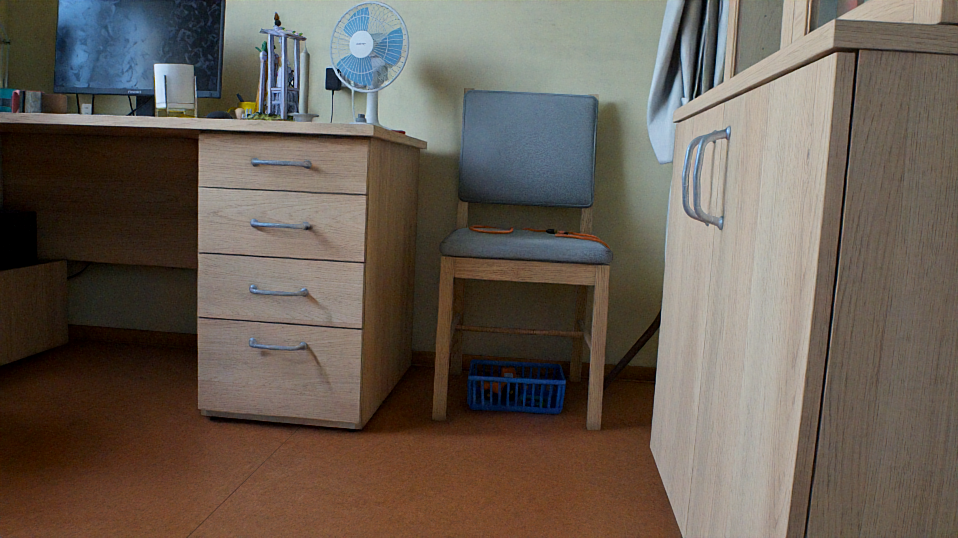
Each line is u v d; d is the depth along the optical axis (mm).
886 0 766
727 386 990
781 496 740
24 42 2590
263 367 1853
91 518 1340
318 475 1601
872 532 709
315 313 1824
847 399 697
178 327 2655
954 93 656
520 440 1884
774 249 820
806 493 712
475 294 2538
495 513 1463
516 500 1528
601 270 1948
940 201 668
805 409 703
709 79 1952
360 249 1795
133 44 2303
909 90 660
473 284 2534
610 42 2401
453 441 1853
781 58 810
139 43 2302
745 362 909
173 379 2250
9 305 2260
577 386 2410
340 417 1849
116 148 2471
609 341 2512
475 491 1562
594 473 1690
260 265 1824
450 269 1965
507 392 2100
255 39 2510
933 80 657
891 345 687
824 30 678
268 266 1822
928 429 692
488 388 2207
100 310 2677
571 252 1934
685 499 1212
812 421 703
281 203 1801
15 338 2295
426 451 1776
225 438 1787
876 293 683
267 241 1815
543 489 1589
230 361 1860
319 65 2499
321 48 2492
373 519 1410
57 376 2207
